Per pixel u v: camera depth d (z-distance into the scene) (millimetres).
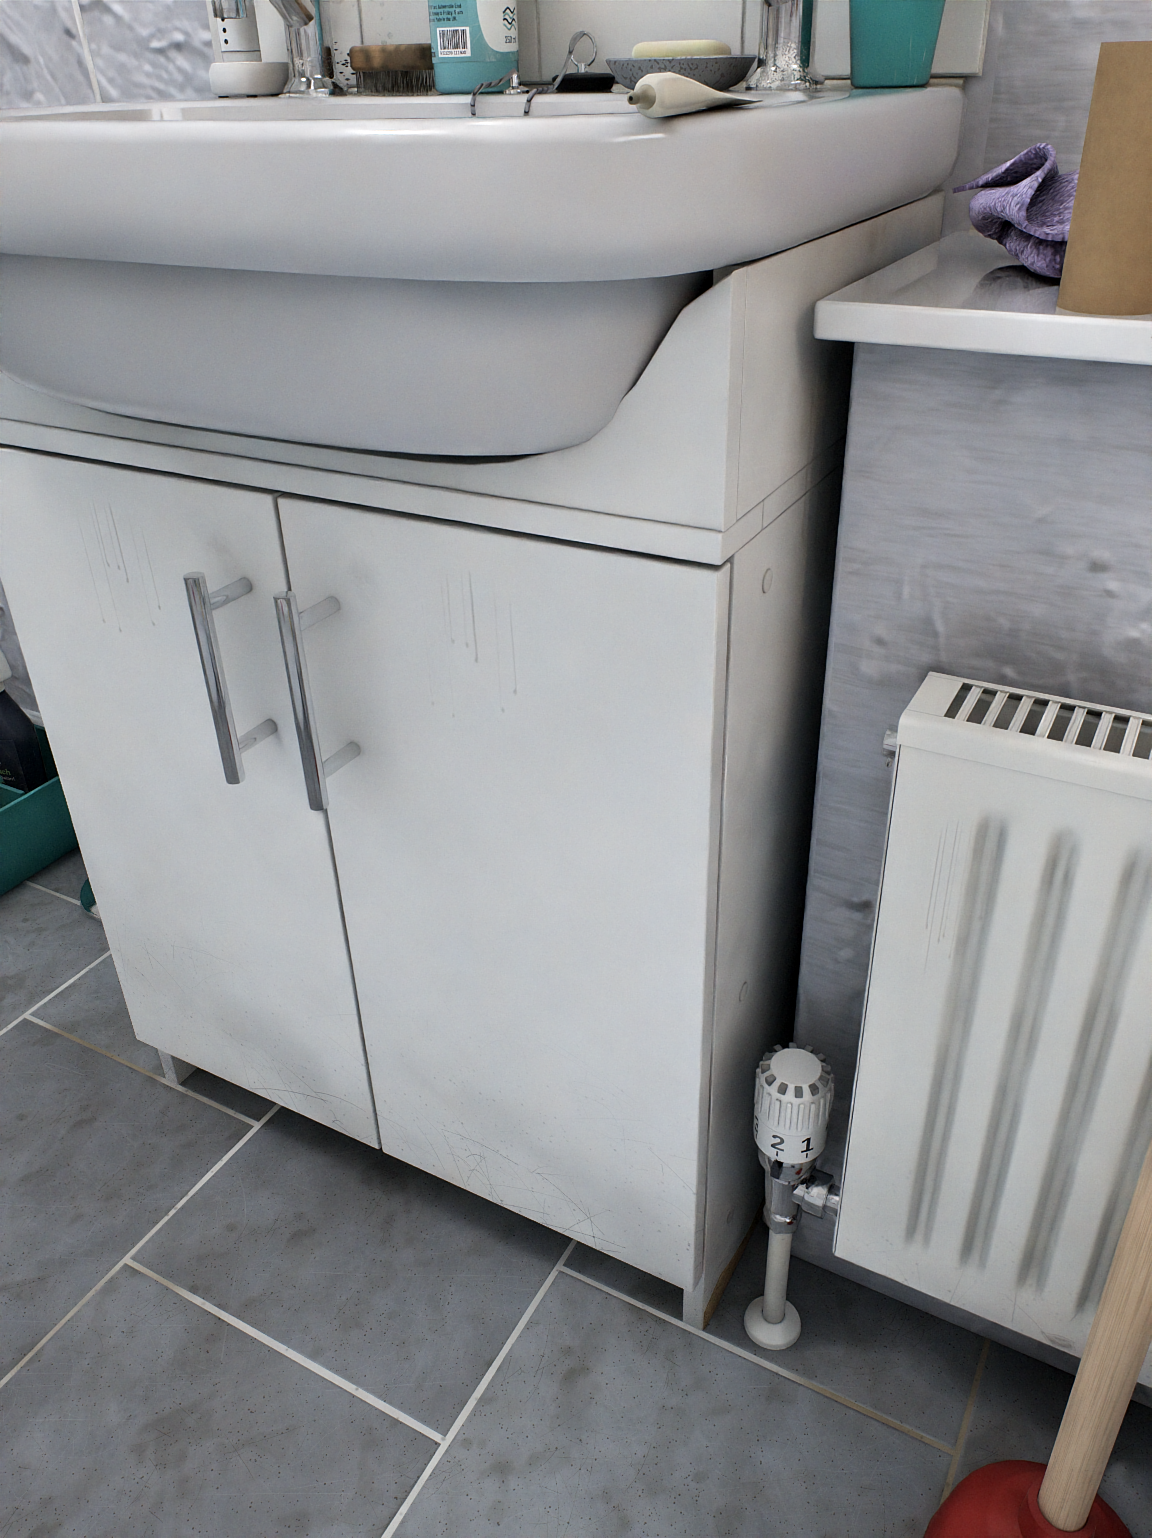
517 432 534
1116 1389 579
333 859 790
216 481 685
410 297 497
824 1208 769
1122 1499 756
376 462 616
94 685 826
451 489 601
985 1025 621
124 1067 1105
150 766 839
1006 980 601
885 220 645
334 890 801
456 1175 893
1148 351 492
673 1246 802
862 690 660
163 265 543
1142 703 588
